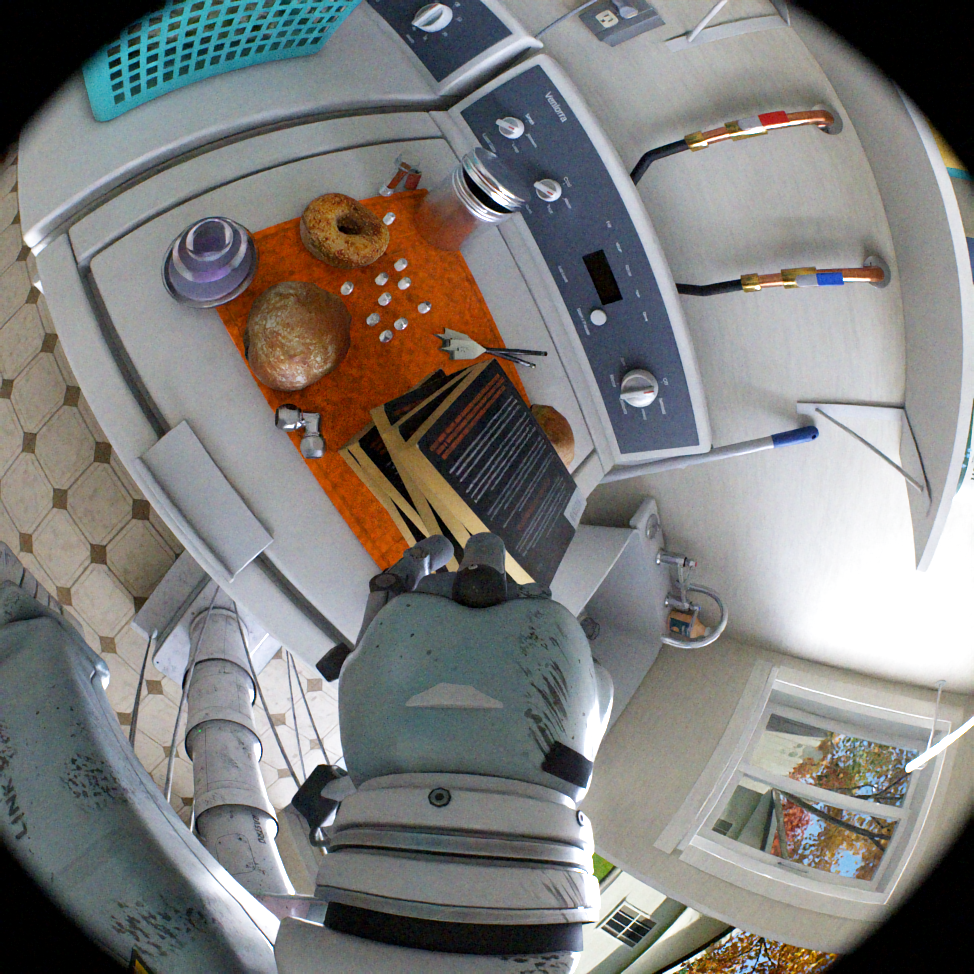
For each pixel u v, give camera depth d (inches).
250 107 7.30
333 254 10.72
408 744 2.39
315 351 10.14
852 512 18.59
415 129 12.42
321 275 11.57
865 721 19.62
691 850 20.72
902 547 15.33
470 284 15.78
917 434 9.51
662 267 15.28
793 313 15.13
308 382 10.91
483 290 16.48
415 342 14.51
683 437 20.97
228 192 8.45
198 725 15.62
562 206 15.30
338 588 13.83
